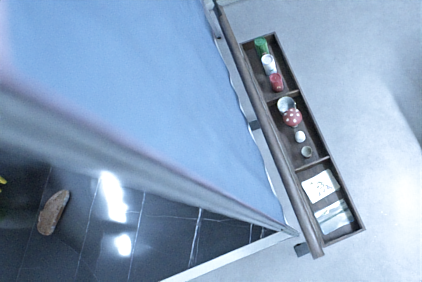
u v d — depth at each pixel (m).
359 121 2.045
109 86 0.172
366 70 2.158
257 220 0.621
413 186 1.917
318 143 1.238
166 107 0.249
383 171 1.945
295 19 2.285
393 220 1.856
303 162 1.215
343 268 1.777
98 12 0.196
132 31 0.258
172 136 0.243
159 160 0.221
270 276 1.765
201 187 0.292
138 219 1.007
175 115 0.265
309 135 1.248
